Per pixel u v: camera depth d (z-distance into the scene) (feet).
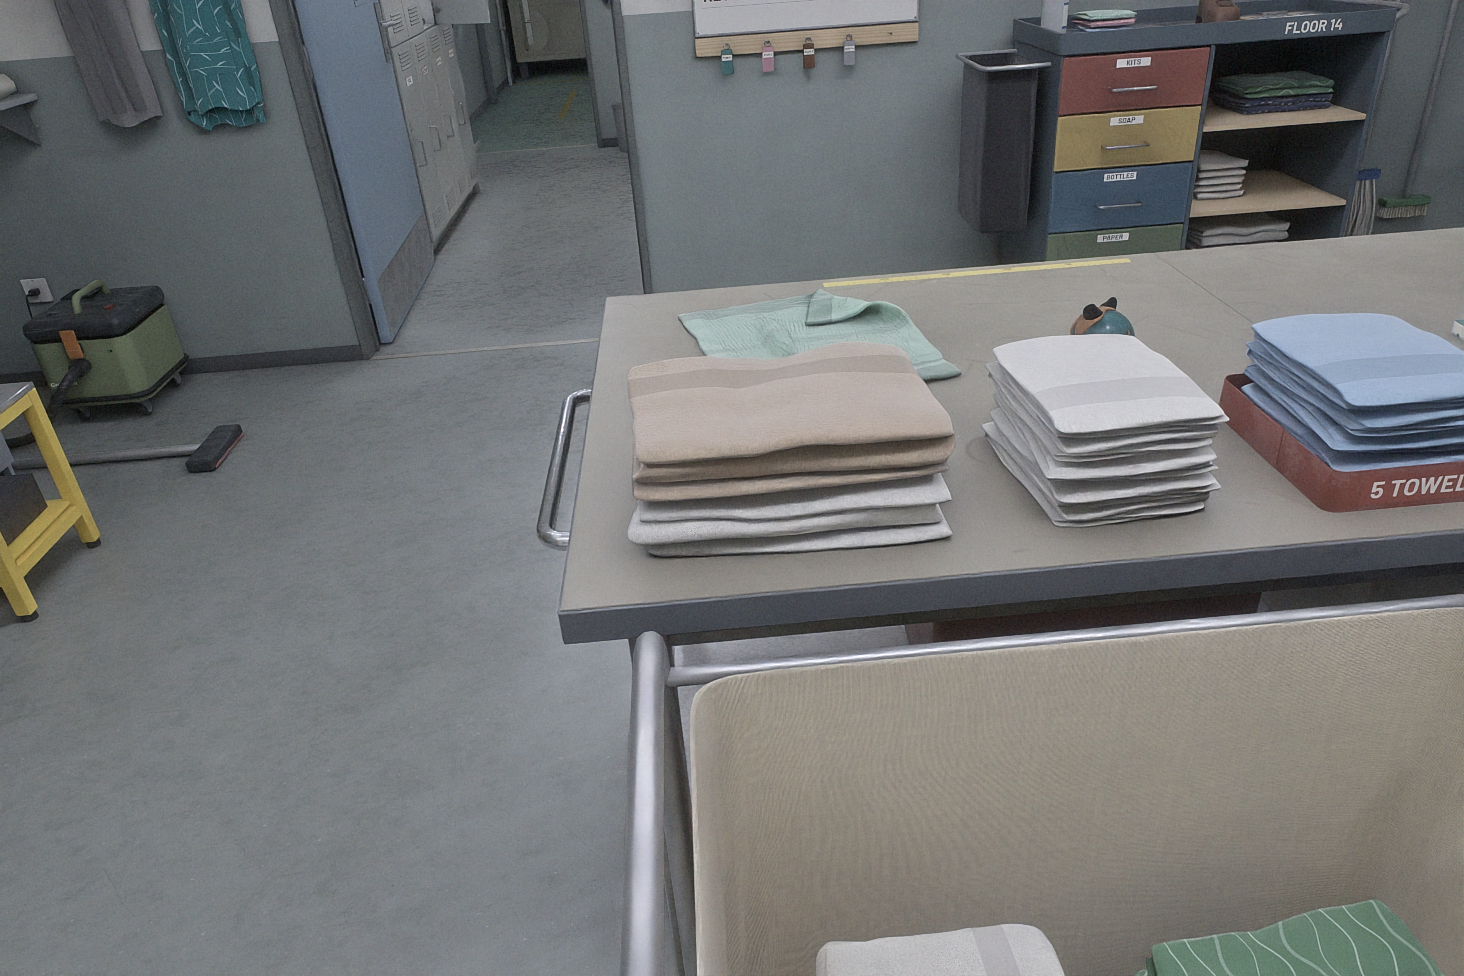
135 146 11.236
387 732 6.729
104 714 7.063
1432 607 2.988
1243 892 3.484
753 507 3.136
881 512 3.142
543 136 24.833
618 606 3.027
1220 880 3.445
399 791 6.262
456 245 16.858
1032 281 5.263
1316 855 3.415
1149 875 3.406
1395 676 3.047
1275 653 2.961
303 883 5.699
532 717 6.770
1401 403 3.083
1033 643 2.954
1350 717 3.121
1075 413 3.103
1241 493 3.349
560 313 13.648
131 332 11.014
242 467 10.242
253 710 7.004
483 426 10.731
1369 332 3.465
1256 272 5.174
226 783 6.412
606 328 5.047
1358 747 3.191
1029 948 2.859
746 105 11.465
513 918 5.414
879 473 3.087
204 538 9.067
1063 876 3.379
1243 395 3.643
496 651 7.406
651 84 11.288
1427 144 12.217
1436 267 5.077
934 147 11.835
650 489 3.095
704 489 3.079
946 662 2.896
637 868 2.067
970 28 11.230
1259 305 4.781
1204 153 11.222
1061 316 4.813
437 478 9.783
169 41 10.532
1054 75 10.014
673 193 11.888
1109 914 3.486
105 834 6.105
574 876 5.627
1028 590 3.091
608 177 20.529
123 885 5.764
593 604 3.032
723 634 3.330
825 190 11.993
